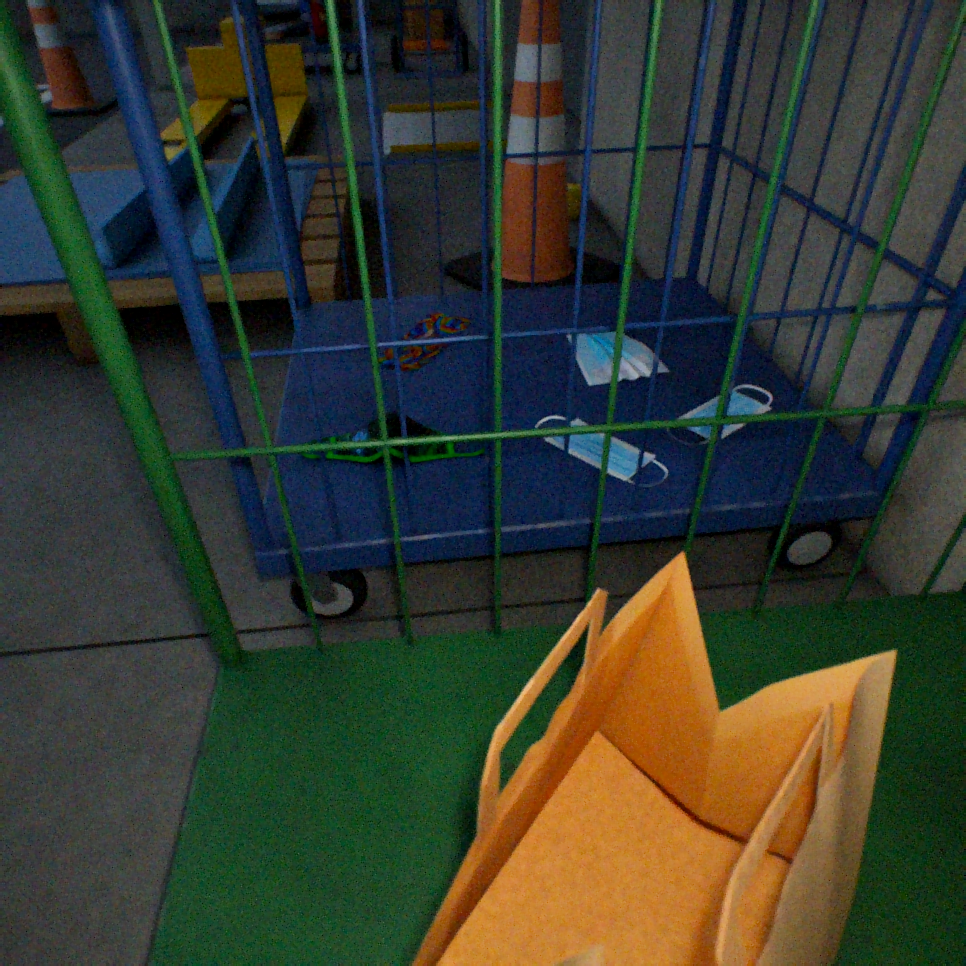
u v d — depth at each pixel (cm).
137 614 96.0
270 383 144.3
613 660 45.5
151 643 92.0
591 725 53.0
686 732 45.3
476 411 104.2
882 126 90.3
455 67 462.5
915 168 85.1
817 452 94.6
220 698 66.0
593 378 111.0
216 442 128.0
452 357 117.4
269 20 532.8
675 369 112.8
